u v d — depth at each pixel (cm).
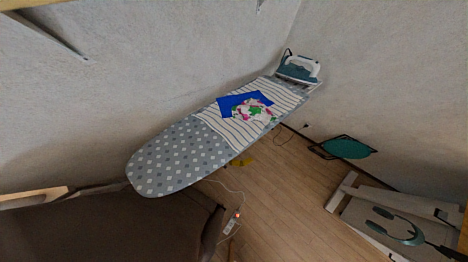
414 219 65.0
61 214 29.2
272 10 44.3
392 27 40.3
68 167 42.2
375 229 56.7
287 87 63.5
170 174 40.3
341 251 87.7
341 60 56.8
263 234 93.1
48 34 19.0
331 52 56.9
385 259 85.3
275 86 63.8
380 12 39.5
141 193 37.4
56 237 24.4
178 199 69.7
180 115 59.5
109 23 22.7
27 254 20.4
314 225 95.7
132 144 54.0
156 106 45.5
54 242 23.5
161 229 40.1
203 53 40.3
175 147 45.5
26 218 25.0
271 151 129.4
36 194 49.1
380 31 42.6
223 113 53.8
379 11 39.5
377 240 68.0
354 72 57.2
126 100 36.4
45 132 29.8
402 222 67.2
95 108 32.7
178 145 45.9
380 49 46.0
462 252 39.9
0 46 17.9
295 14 54.1
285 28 57.5
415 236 47.1
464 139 50.5
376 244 75.6
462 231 43.3
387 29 41.3
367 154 85.0
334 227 95.0
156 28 27.5
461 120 46.7
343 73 60.5
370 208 84.5
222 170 119.1
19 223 23.7
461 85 40.4
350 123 81.3
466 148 52.3
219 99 56.5
